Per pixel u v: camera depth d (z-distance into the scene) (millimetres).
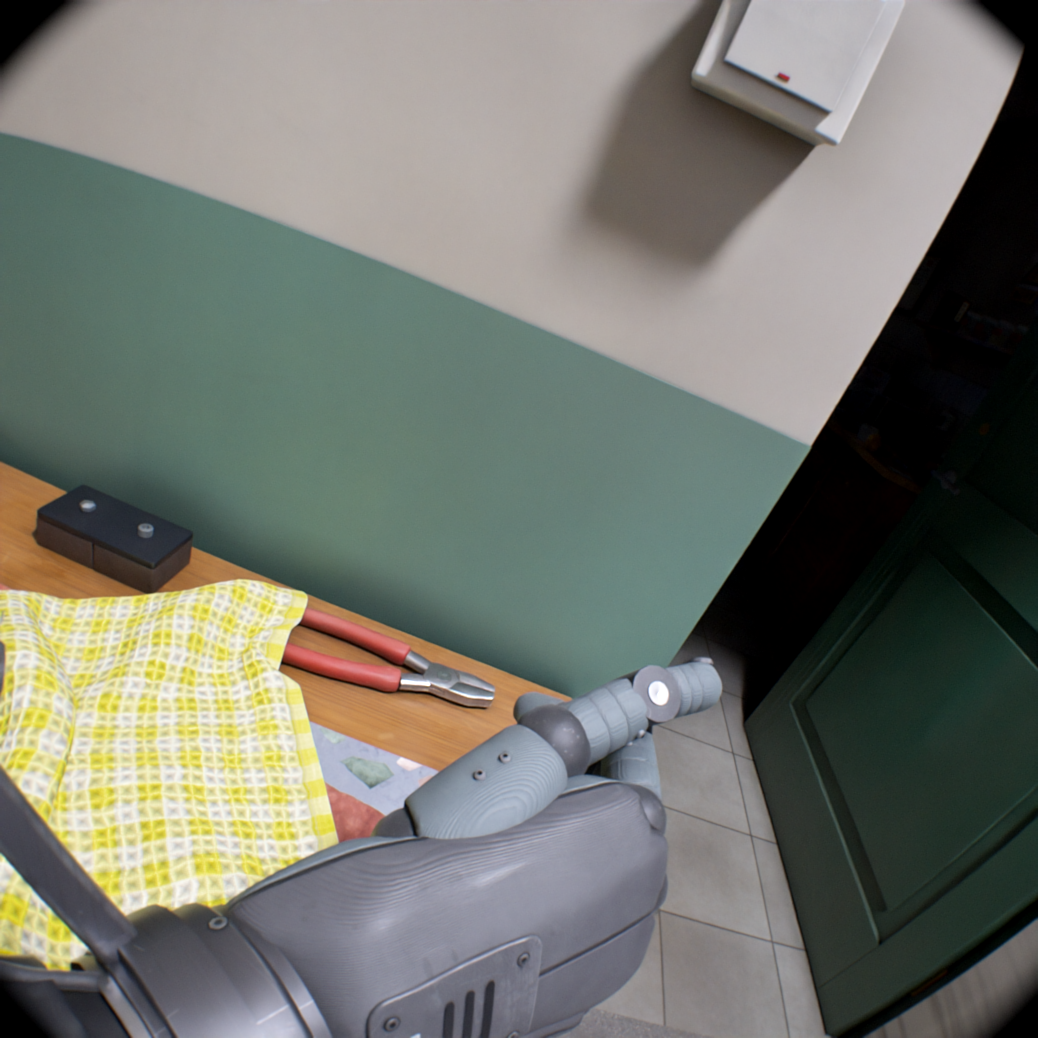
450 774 143
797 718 1724
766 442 399
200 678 372
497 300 382
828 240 342
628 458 416
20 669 279
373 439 433
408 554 472
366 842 126
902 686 1371
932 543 1454
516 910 122
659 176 339
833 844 1370
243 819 301
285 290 393
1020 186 2687
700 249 354
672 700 176
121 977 87
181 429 448
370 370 410
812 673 1722
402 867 119
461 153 346
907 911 1102
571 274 370
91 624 366
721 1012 1116
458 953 114
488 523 452
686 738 1814
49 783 250
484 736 427
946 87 294
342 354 408
